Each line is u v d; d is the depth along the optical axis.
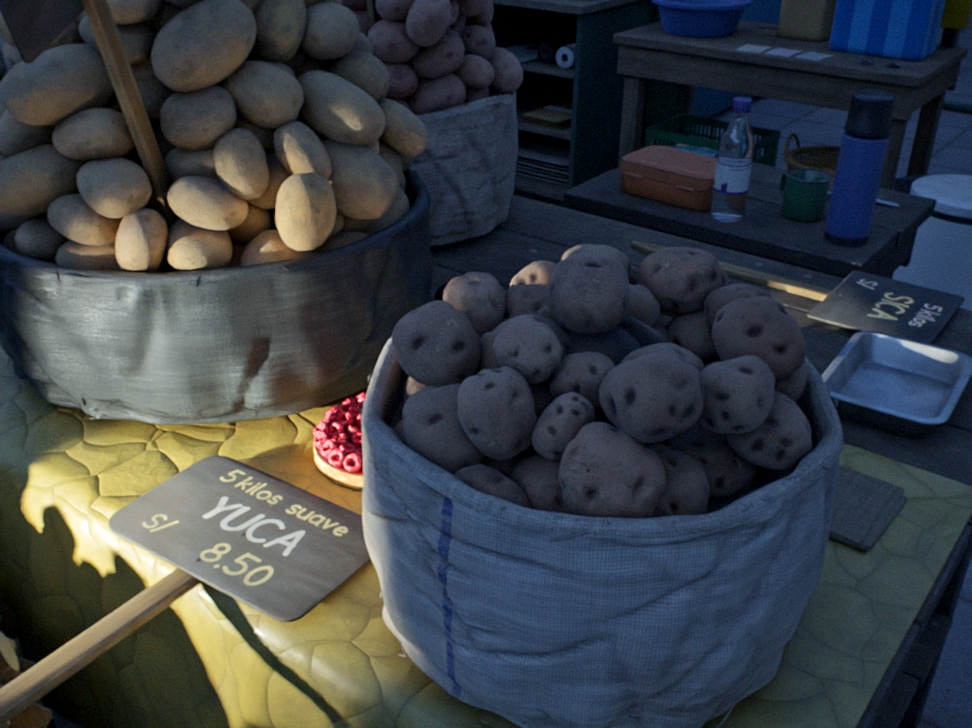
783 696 0.878
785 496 0.729
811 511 0.765
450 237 1.759
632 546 0.705
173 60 1.091
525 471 0.780
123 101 1.077
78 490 1.135
